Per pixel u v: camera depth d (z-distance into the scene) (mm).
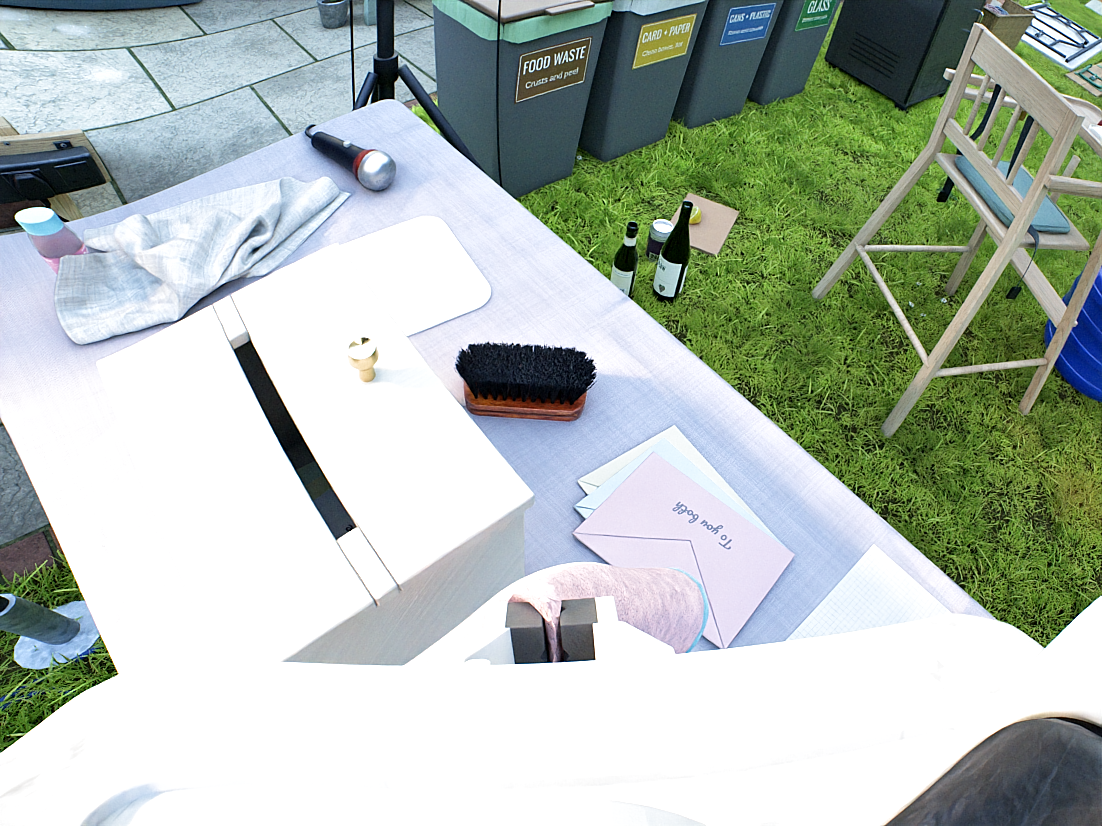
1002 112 3264
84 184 1139
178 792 88
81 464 513
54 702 950
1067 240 1487
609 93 2013
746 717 118
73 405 545
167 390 379
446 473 398
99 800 85
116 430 542
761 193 2290
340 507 549
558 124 1922
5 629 911
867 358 1909
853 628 602
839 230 2242
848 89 2981
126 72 2104
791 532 652
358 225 781
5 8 2177
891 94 2942
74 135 1114
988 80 1349
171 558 488
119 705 103
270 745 98
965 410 1869
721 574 604
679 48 2058
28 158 1075
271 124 2055
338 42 2481
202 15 2477
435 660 145
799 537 651
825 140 2617
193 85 2132
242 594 319
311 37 2484
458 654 149
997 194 1397
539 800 78
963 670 128
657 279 1828
